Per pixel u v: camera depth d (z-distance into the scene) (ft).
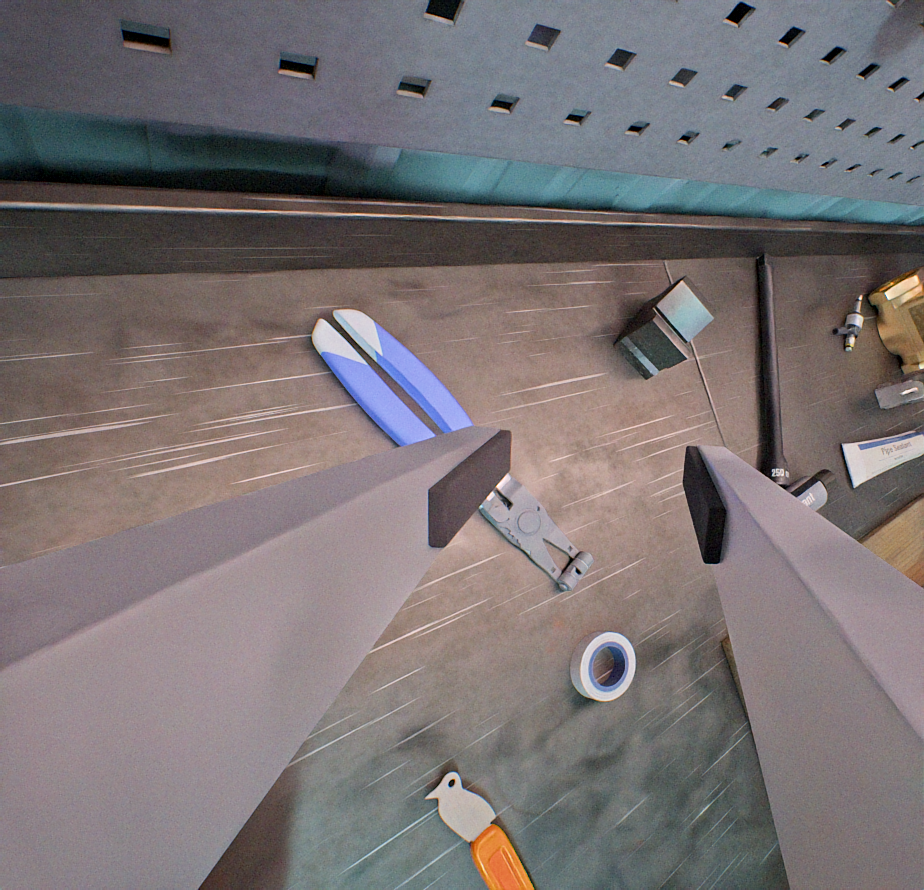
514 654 1.141
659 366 1.467
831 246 2.144
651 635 1.365
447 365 1.169
